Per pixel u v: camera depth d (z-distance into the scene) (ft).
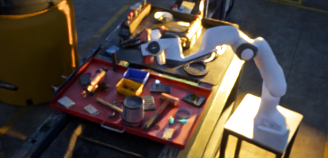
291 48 17.382
